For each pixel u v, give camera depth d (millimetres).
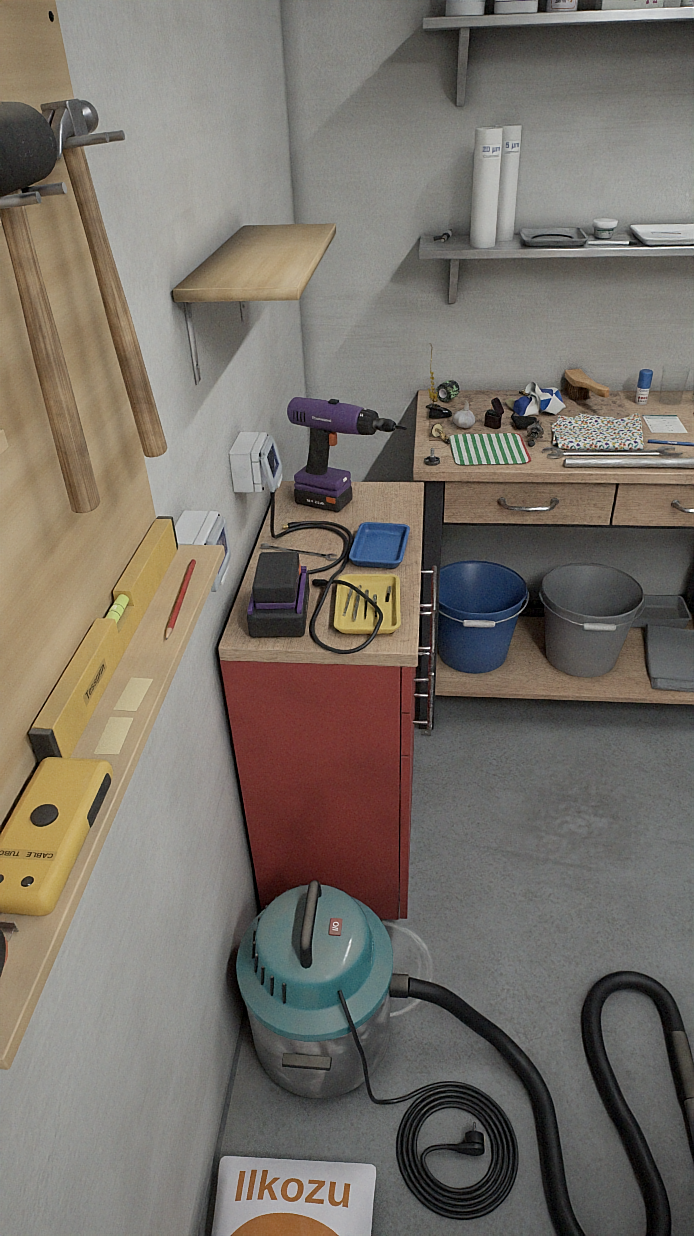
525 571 2658
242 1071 1623
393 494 1833
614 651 2298
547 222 2037
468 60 1852
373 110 1929
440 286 2154
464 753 2335
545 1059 1621
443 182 2007
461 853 2046
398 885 1731
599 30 1795
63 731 718
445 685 2344
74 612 794
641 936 1837
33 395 699
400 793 1566
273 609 1383
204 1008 1404
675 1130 1505
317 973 1386
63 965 833
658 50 1805
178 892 1233
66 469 694
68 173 701
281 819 1638
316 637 1383
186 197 1174
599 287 2117
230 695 1446
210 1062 1456
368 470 2497
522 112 1902
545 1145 1467
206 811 1384
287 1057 1439
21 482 683
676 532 2520
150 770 1089
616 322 2165
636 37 1795
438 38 1833
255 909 1831
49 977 802
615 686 2313
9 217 579
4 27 631
